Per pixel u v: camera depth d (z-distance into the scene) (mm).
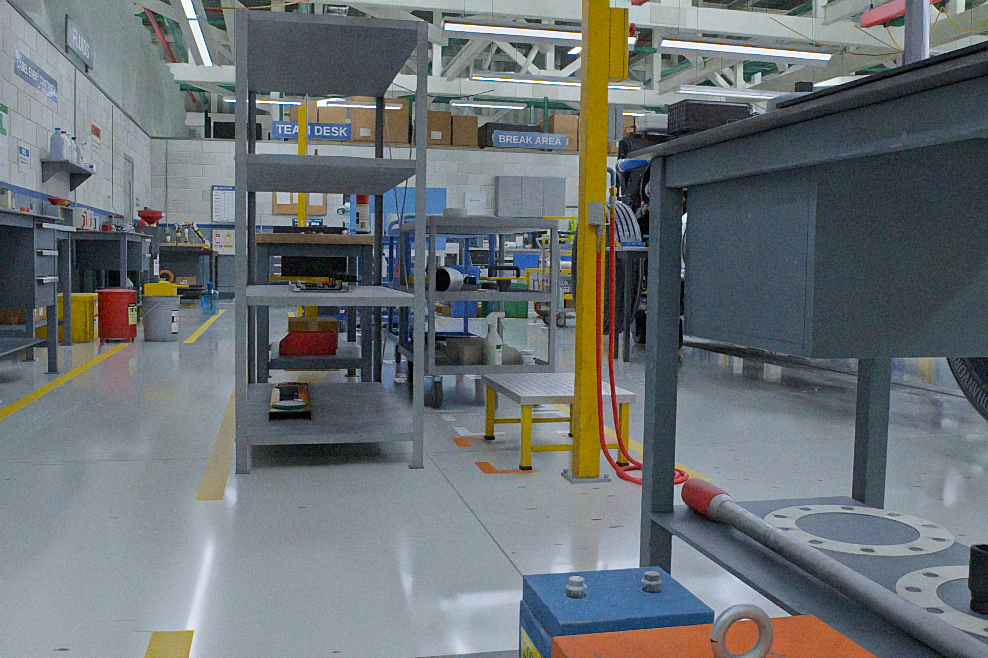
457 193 16331
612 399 3033
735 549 1588
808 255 1376
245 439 2964
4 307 4889
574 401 2986
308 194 15738
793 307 1417
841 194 1364
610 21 2860
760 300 1515
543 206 16363
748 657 846
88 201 10123
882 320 1395
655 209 1798
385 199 12685
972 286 1428
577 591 1156
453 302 11361
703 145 1610
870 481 1931
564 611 1106
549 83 12990
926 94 1050
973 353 1437
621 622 1085
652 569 1264
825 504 1895
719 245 1657
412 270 16251
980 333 1437
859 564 1510
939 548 1591
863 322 1388
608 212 7119
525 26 11254
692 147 1641
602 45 2860
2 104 6803
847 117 1201
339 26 2959
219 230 15454
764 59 12117
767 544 1544
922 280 1406
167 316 7500
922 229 1400
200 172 15341
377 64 3538
